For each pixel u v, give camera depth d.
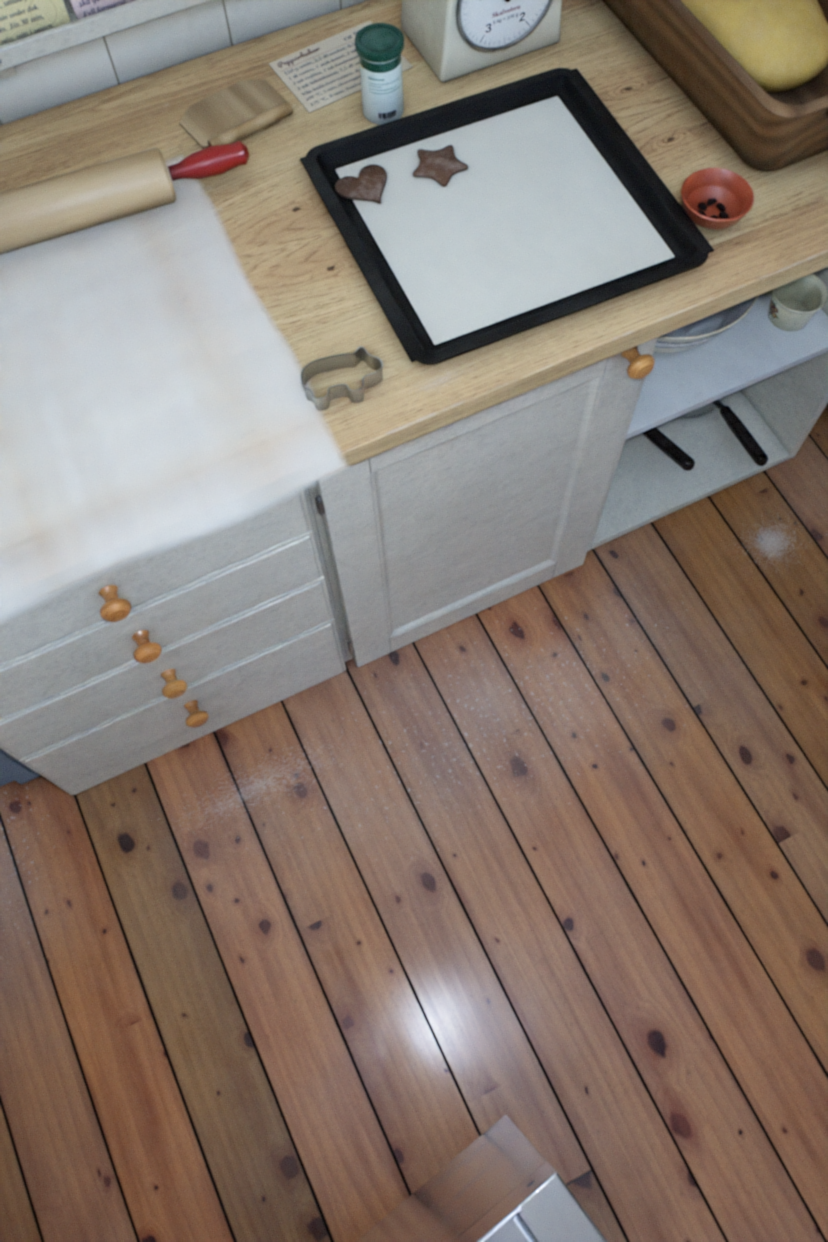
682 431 1.788
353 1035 1.503
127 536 0.947
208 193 1.124
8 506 0.963
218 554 1.119
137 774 1.672
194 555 1.097
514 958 1.544
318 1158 1.436
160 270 1.080
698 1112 1.451
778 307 1.466
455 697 1.717
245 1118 1.459
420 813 1.638
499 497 1.341
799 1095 1.457
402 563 1.380
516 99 1.167
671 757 1.668
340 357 1.006
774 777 1.651
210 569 1.139
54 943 1.564
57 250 1.095
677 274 1.046
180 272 1.078
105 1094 1.475
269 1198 1.416
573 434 1.280
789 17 1.108
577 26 1.229
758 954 1.539
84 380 1.022
